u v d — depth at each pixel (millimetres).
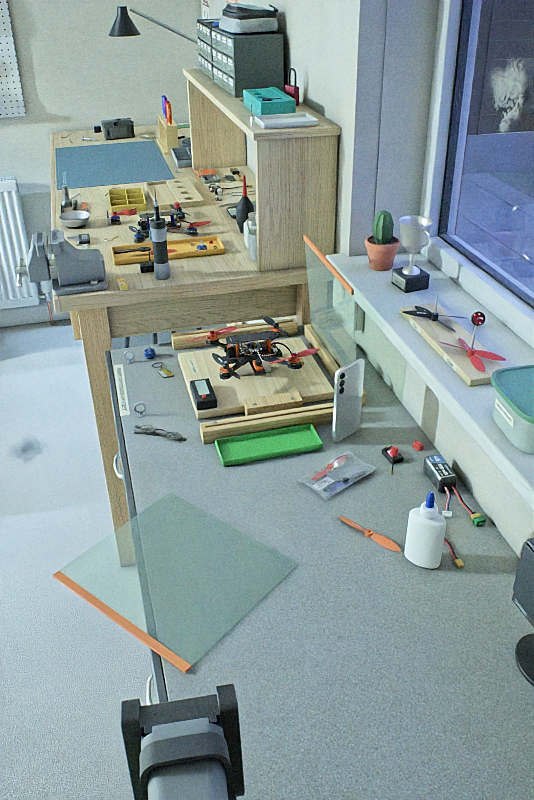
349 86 1590
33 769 1661
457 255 1630
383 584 1132
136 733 526
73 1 2948
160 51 3132
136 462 1400
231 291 1806
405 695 964
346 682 982
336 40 1623
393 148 1644
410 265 1582
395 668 1000
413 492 1317
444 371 1298
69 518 2394
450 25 1486
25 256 3344
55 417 2898
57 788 1623
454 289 1596
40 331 3531
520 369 1167
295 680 986
